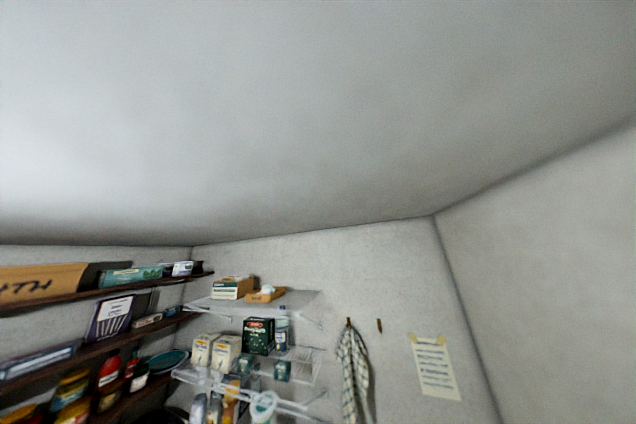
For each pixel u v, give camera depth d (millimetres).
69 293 589
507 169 293
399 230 775
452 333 604
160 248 1104
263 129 154
